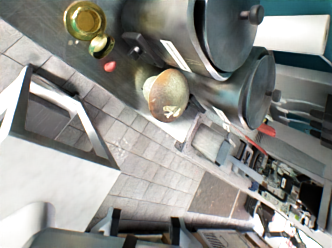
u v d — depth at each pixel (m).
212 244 2.409
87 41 0.305
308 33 0.441
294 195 1.348
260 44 0.553
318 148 0.861
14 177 0.364
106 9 0.321
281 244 6.161
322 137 0.647
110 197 1.476
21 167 0.370
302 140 0.915
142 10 0.255
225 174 0.820
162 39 0.239
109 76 0.343
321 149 0.852
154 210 1.907
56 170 0.420
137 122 1.574
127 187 1.593
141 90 0.404
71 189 0.452
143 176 1.719
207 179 2.700
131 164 1.590
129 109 1.493
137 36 0.278
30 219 0.366
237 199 3.862
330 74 0.560
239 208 4.053
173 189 2.105
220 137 0.533
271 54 0.758
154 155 1.792
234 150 0.840
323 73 0.573
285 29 0.483
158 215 1.968
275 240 6.227
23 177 0.375
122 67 0.361
